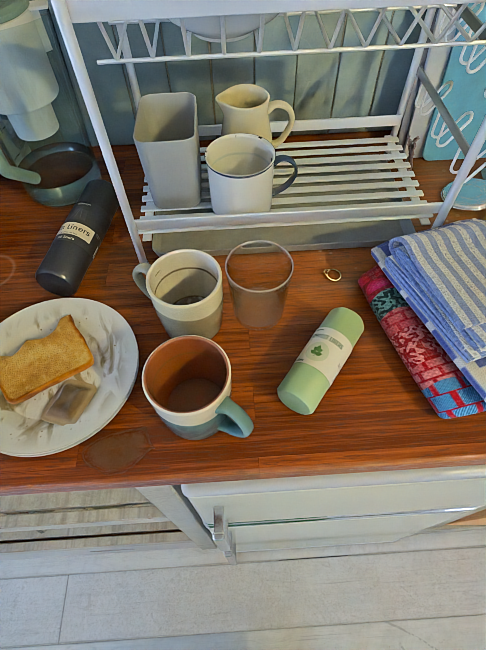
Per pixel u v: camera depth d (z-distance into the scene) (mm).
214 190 525
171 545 1087
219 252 583
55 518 722
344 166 618
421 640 1061
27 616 1108
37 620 1102
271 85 675
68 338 492
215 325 496
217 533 537
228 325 528
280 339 515
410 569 1148
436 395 438
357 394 472
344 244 584
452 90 624
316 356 447
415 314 485
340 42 629
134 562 1172
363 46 414
